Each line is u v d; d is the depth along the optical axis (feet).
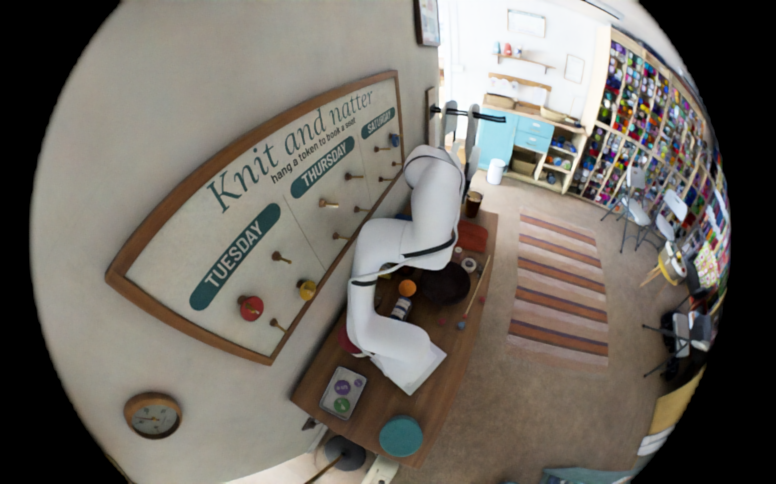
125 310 0.431
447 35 5.424
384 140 2.116
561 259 4.906
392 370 1.618
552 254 5.082
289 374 1.725
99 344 0.256
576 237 5.280
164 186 0.567
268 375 1.439
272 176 1.056
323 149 1.360
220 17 0.413
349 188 1.805
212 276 0.844
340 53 1.184
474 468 2.185
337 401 1.666
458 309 2.185
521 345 3.729
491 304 4.556
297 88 1.027
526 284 4.679
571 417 2.220
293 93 1.019
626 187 4.603
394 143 2.182
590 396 2.330
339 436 2.979
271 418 1.527
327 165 1.454
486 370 3.580
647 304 2.940
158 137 0.471
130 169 0.399
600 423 1.711
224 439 0.930
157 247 0.553
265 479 2.120
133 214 0.456
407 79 2.276
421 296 2.359
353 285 1.237
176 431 0.545
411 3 1.646
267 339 1.302
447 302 2.209
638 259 4.016
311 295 1.571
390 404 1.621
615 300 3.568
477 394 3.281
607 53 2.113
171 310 0.629
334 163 1.518
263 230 1.104
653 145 2.697
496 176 7.178
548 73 4.637
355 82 1.367
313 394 1.730
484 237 2.745
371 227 1.210
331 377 1.774
